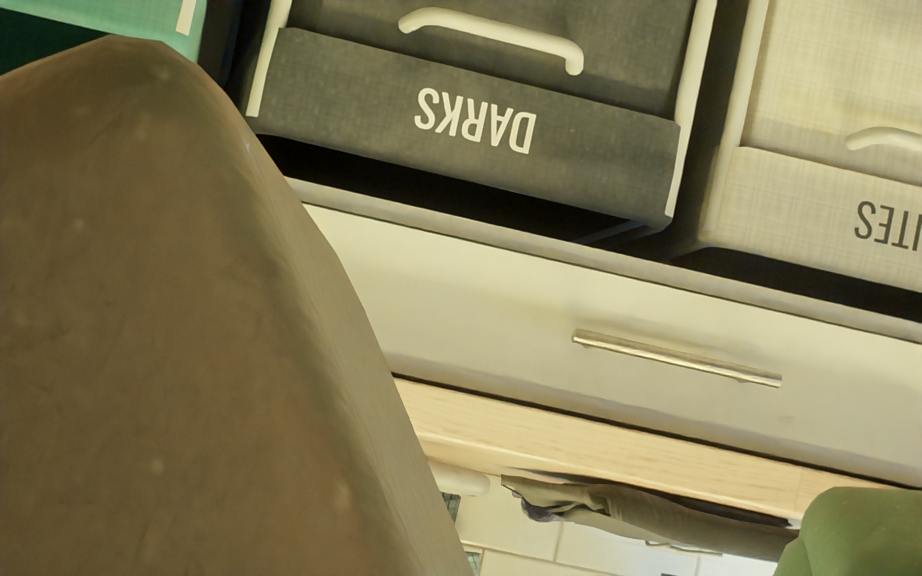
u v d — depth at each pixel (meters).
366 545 0.052
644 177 1.832
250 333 0.053
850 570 0.193
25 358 0.053
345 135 1.785
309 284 0.057
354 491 0.052
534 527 2.383
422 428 1.710
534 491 1.971
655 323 1.792
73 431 0.052
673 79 1.858
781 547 1.839
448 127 1.802
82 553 0.051
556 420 1.729
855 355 1.820
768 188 1.880
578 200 1.823
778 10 1.906
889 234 1.894
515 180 1.811
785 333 1.811
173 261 0.053
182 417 0.052
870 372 1.821
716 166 1.885
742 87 1.886
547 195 1.819
